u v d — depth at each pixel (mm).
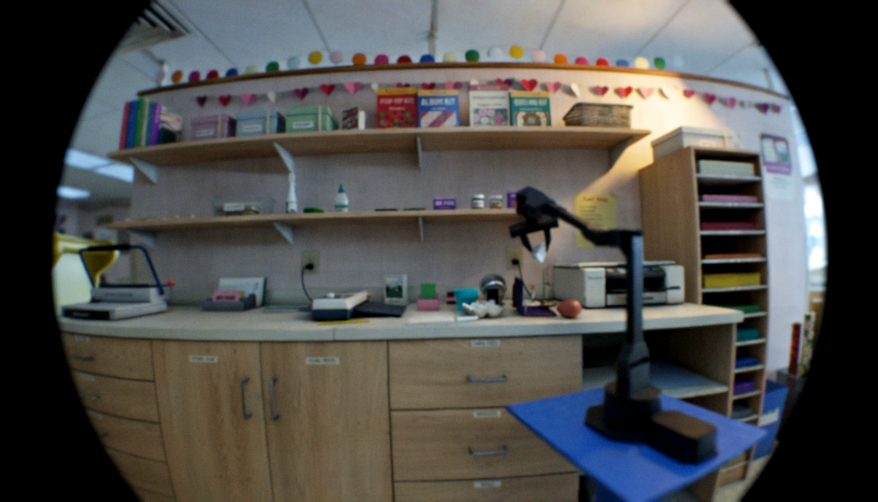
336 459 1006
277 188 1665
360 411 1009
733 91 1701
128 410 1001
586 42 1775
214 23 1476
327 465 1005
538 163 1681
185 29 1464
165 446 999
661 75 1686
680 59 1689
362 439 1008
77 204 5053
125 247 1227
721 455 543
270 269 1658
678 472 520
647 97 1682
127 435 999
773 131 1702
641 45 1764
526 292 1655
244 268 1657
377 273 1664
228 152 1549
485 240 1672
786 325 1686
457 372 1016
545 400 888
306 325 1065
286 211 1507
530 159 1681
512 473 1013
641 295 725
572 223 839
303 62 1919
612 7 1474
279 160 1667
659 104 1693
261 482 1002
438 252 1669
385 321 1112
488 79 1684
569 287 1404
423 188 1673
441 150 1665
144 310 1249
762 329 1306
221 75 1960
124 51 1474
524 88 1686
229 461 1002
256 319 1192
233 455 1002
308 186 1666
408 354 1015
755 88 1685
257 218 1412
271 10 1450
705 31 1551
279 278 1658
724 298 1546
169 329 996
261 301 1563
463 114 1680
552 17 1580
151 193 1656
